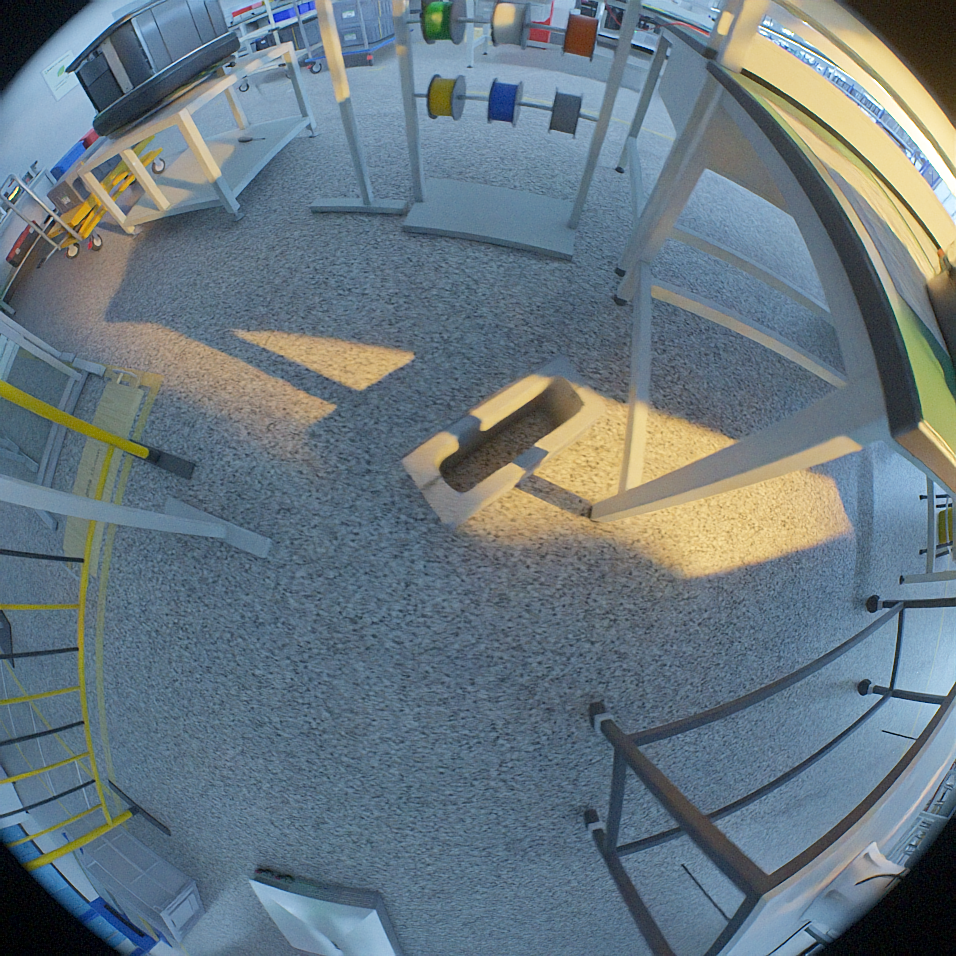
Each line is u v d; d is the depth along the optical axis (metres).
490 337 0.963
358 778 0.695
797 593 0.799
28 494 0.250
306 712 0.737
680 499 0.475
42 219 1.190
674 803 0.320
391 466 0.881
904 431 0.106
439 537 0.845
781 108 0.206
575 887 0.580
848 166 0.182
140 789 0.593
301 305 0.993
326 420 0.907
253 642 0.774
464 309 0.984
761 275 0.848
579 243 1.057
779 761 0.656
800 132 0.179
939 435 0.089
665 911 0.489
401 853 0.630
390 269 1.020
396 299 0.993
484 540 0.844
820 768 0.614
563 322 0.979
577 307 0.992
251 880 0.481
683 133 0.491
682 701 0.743
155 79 0.393
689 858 0.578
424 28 0.410
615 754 0.554
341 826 0.649
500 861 0.625
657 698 0.748
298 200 1.123
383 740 0.727
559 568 0.829
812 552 0.826
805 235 0.215
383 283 1.007
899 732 0.558
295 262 1.037
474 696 0.759
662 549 0.838
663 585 0.817
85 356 0.984
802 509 0.859
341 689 0.756
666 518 0.856
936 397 0.095
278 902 0.458
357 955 0.384
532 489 0.871
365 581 0.819
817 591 0.796
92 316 1.037
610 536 0.846
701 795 0.656
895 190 0.230
